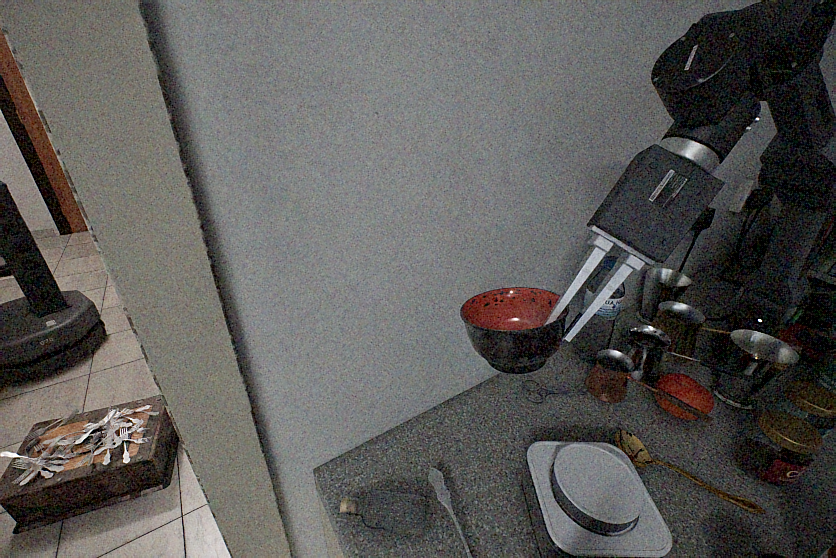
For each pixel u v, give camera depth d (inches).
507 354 14.77
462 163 16.56
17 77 113.39
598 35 17.89
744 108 12.44
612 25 18.13
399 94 13.58
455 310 20.67
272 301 14.24
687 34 11.94
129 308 11.20
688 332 26.57
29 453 50.18
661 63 12.30
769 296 25.03
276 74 11.17
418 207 16.23
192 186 10.87
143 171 10.00
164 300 11.65
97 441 51.47
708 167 12.98
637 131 23.24
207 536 48.09
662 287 29.76
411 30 12.85
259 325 14.36
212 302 12.51
